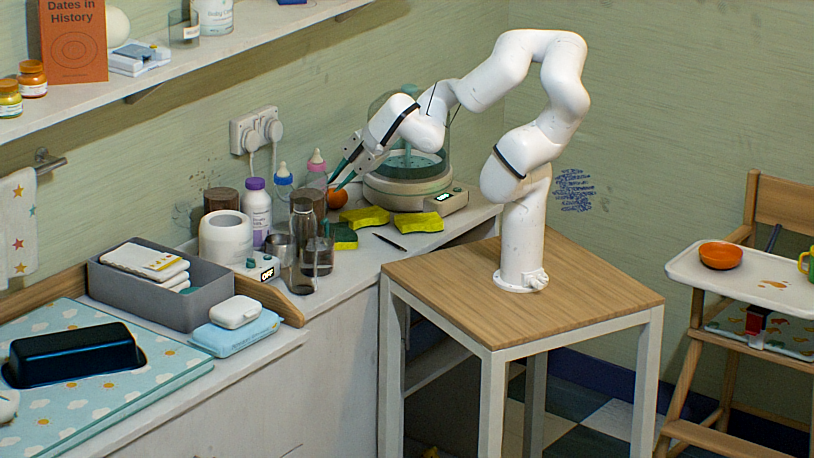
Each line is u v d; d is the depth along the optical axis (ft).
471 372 16.958
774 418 17.554
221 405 13.380
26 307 13.917
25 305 13.903
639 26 17.512
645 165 17.955
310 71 16.087
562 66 13.353
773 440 18.027
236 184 15.683
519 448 18.099
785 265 15.957
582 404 18.874
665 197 17.935
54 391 12.839
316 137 16.394
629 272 18.457
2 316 13.743
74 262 14.369
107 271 14.111
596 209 18.454
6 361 13.214
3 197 13.268
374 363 15.184
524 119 18.628
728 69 17.098
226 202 14.810
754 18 16.781
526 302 14.225
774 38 16.726
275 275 14.660
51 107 12.961
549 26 18.106
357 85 16.676
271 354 13.631
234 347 13.500
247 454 13.780
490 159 13.892
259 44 14.399
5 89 12.675
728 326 16.284
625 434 18.367
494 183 13.894
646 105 17.737
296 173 16.298
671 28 17.316
